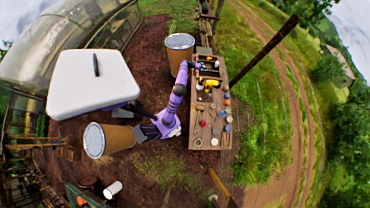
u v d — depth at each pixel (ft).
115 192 3.878
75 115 0.350
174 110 2.045
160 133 2.974
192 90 3.576
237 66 7.008
